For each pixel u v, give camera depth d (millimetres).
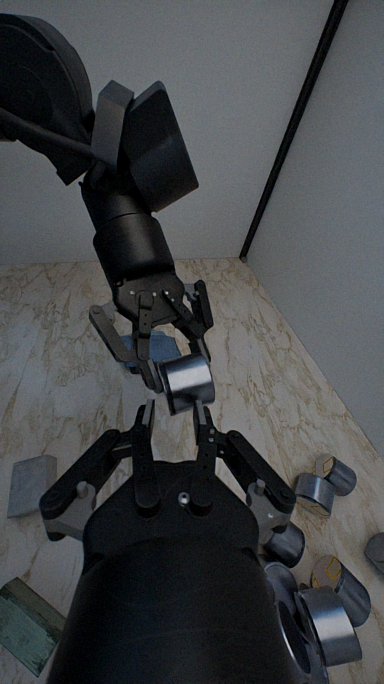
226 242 804
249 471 132
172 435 446
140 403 474
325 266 546
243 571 68
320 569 350
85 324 570
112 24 375
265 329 668
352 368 521
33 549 322
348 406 547
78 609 63
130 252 192
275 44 445
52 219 588
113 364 517
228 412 494
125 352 201
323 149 504
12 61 128
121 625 54
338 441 497
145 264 196
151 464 120
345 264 498
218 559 67
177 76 444
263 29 425
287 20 425
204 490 105
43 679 262
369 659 314
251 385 545
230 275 800
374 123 406
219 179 623
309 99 517
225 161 591
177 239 739
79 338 543
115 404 464
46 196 544
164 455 423
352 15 412
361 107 422
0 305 561
